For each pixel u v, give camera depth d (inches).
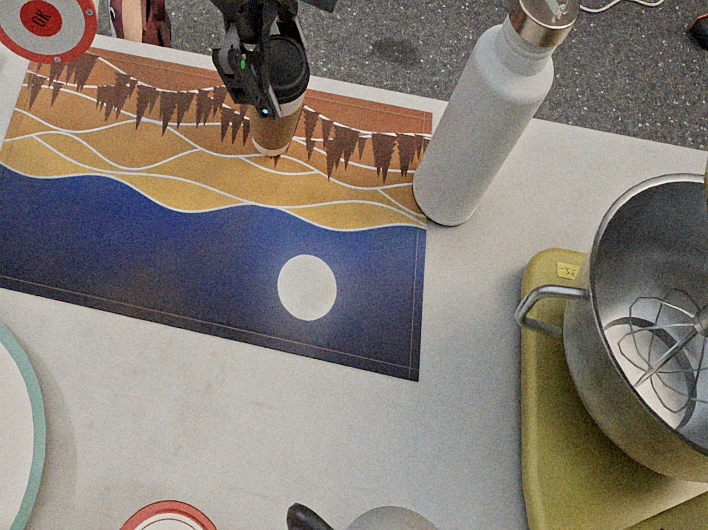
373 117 32.32
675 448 20.89
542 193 30.95
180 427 26.93
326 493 26.02
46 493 25.97
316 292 28.97
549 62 24.27
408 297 28.91
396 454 26.57
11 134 31.88
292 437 26.80
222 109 32.45
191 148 31.63
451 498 25.97
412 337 28.24
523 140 32.01
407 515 19.56
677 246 25.72
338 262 29.50
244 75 25.31
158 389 27.50
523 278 28.48
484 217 30.48
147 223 30.17
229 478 26.21
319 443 26.72
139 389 27.49
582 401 23.92
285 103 27.98
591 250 22.49
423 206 30.10
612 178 31.26
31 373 26.98
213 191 30.79
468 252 29.83
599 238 22.72
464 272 29.47
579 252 28.42
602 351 21.67
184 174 31.11
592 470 25.03
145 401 27.31
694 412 25.26
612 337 26.76
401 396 27.43
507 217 30.49
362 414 27.15
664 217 24.90
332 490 26.06
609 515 24.44
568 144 31.94
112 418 27.05
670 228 25.26
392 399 27.38
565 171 31.39
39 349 28.10
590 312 22.13
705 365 25.79
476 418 27.11
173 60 33.67
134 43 34.07
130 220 30.22
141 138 31.83
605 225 22.91
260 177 31.07
